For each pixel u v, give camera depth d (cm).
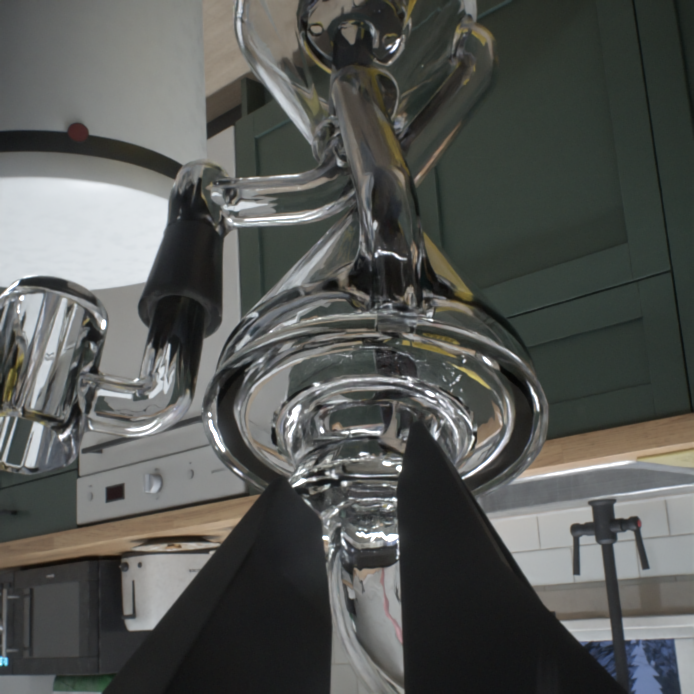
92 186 101.6
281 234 203.2
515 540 227.8
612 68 153.6
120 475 228.8
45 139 100.5
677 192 143.5
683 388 139.1
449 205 173.6
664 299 142.7
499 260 164.7
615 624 195.6
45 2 104.1
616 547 210.5
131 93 105.9
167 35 111.7
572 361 152.8
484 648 8.1
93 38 104.9
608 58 154.3
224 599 11.2
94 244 113.7
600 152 154.1
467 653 8.2
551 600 219.1
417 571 9.7
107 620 263.6
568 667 7.4
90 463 239.0
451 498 10.6
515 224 163.4
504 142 167.1
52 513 248.1
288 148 205.2
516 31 168.4
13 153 99.7
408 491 11.3
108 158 102.5
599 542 199.5
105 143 102.8
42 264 118.8
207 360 213.1
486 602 8.7
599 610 210.9
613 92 152.9
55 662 267.9
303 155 201.7
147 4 110.1
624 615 206.9
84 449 233.6
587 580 214.2
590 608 212.4
